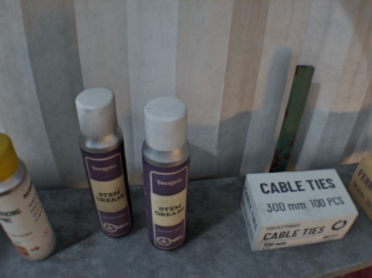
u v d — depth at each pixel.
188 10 0.391
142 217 0.497
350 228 0.492
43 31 0.380
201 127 0.514
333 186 0.475
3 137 0.323
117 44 0.436
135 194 0.534
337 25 0.448
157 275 0.417
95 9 0.397
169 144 0.326
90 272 0.410
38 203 0.380
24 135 0.461
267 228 0.418
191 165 0.563
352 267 0.441
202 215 0.508
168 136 0.320
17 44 0.370
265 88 0.528
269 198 0.451
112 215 0.420
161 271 0.423
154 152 0.335
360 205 0.529
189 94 0.472
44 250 0.406
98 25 0.412
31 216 0.364
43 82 0.420
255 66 0.493
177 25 0.402
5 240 0.429
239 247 0.462
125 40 0.434
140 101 0.494
